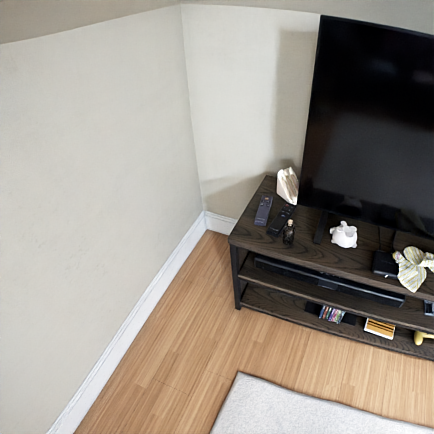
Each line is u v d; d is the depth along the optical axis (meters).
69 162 0.753
